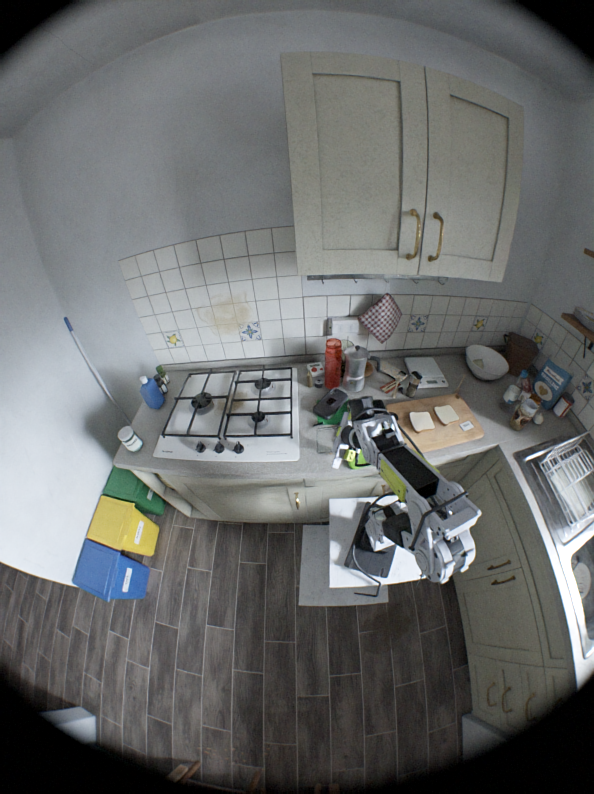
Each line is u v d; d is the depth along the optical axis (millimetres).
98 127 433
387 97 311
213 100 468
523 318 1002
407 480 325
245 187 699
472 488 862
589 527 312
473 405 865
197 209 735
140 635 677
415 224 520
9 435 573
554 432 660
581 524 342
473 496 844
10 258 545
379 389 1001
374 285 947
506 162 355
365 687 490
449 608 758
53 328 888
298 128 378
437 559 225
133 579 862
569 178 414
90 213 663
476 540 754
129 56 253
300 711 402
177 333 1075
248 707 414
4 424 554
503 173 381
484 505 761
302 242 566
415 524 271
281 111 515
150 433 881
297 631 807
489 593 543
